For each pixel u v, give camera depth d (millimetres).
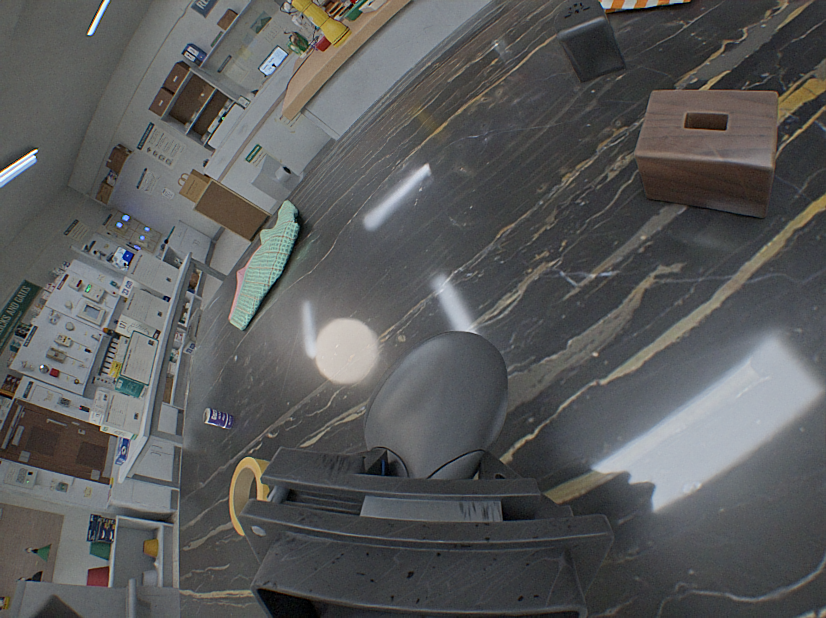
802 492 97
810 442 103
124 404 1149
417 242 381
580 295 232
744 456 124
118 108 3516
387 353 340
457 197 368
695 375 160
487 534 76
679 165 169
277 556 72
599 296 222
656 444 160
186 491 573
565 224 263
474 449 140
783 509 100
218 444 533
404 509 89
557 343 231
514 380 241
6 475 1612
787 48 159
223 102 4082
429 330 316
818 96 138
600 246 235
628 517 152
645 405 174
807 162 139
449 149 419
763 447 119
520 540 73
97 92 3091
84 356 2893
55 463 2047
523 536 74
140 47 3109
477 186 354
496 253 301
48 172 2966
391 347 340
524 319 256
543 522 78
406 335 333
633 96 259
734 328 152
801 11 153
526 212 296
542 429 212
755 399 131
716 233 176
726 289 162
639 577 132
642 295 201
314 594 62
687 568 119
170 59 3387
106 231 4105
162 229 5069
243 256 865
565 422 204
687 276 183
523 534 75
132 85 3398
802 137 143
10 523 1530
